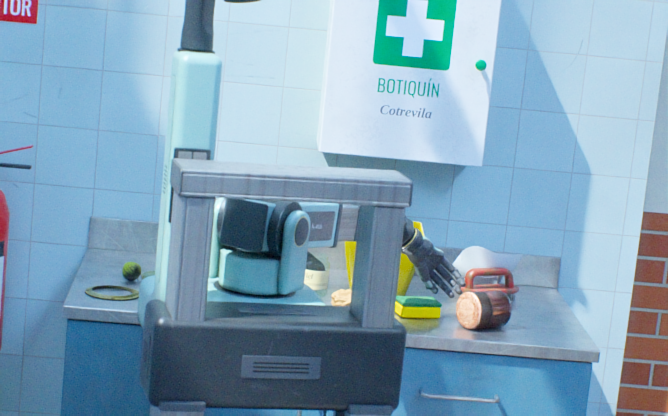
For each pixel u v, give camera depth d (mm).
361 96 4208
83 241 4418
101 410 3896
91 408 3894
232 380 3145
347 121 4219
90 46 4321
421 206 4436
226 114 4369
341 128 4222
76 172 4382
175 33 4323
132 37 4321
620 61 4383
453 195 4434
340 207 3589
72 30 4311
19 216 4399
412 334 3884
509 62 4372
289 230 3320
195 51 3162
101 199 4399
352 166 4408
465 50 4197
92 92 4344
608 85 4394
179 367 3116
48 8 4298
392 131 4229
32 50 4317
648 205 4563
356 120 4220
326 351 3175
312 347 3167
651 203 4562
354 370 3196
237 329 3127
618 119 4413
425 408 3926
